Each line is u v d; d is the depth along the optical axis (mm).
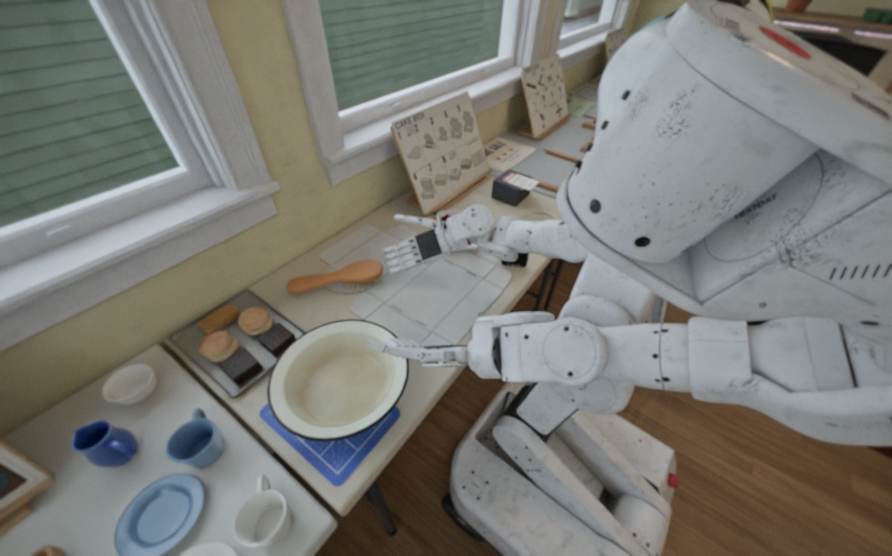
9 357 626
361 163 1087
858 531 1261
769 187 200
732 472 1384
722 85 161
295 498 611
